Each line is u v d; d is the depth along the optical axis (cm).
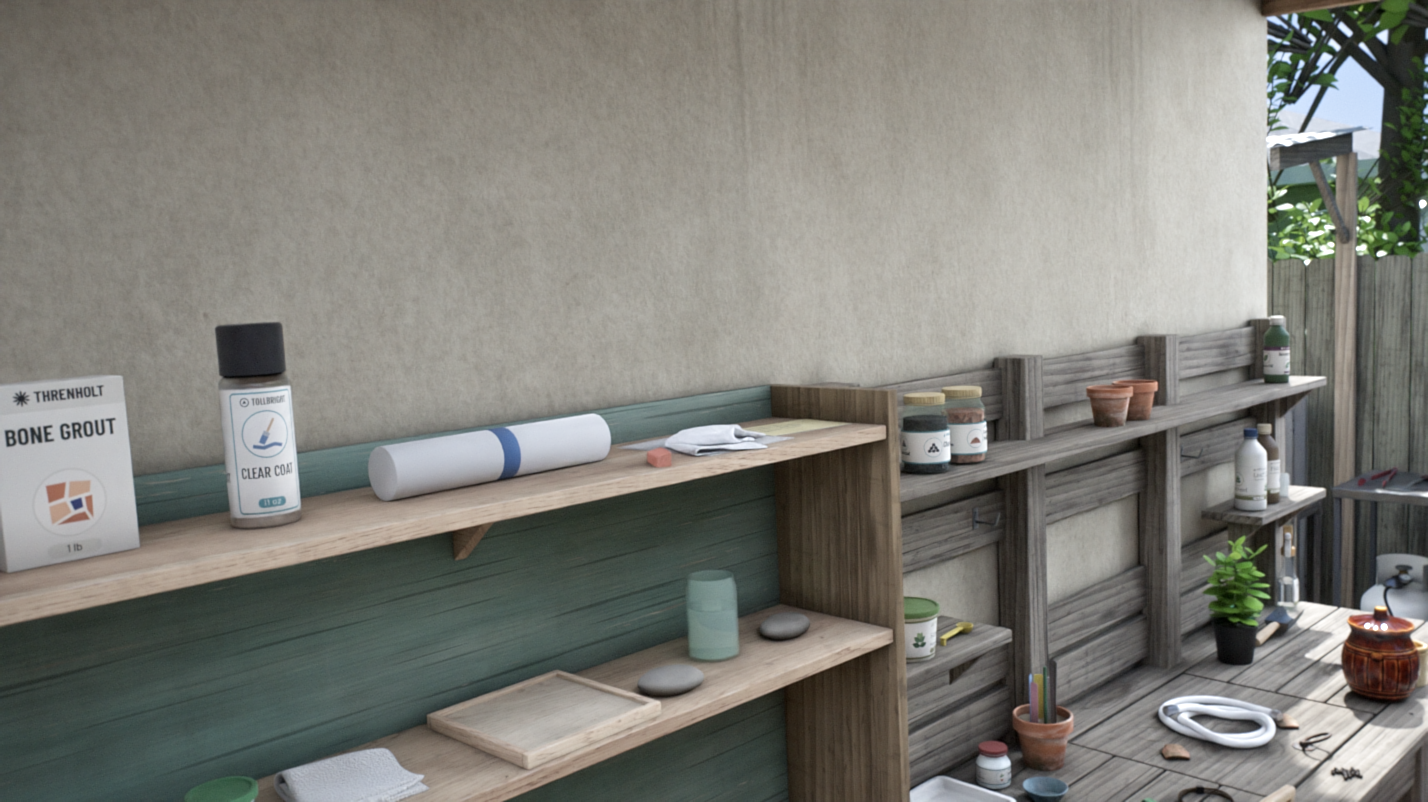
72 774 115.6
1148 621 276.4
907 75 207.1
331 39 132.8
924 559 213.1
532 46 151.8
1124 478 265.6
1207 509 295.2
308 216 131.8
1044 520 232.1
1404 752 222.9
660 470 138.0
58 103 113.8
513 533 150.8
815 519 179.6
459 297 145.8
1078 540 256.6
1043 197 240.5
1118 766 222.9
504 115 149.3
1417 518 517.1
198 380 124.2
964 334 222.8
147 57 119.3
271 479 114.3
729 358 179.2
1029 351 239.2
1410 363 513.3
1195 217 290.5
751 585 182.2
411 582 140.8
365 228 136.7
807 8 188.2
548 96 153.9
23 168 112.0
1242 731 236.4
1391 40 734.7
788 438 158.8
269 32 127.9
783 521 184.5
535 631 153.9
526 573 152.5
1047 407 240.9
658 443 159.4
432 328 143.4
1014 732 235.4
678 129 170.0
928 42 211.0
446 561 144.1
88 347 116.6
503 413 151.1
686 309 172.6
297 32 130.1
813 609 181.9
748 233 181.0
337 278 134.5
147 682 120.2
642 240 166.1
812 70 189.6
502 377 150.7
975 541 224.5
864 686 176.2
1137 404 244.6
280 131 129.2
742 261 180.3
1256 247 317.5
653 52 166.1
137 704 119.6
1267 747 228.3
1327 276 532.7
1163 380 267.3
